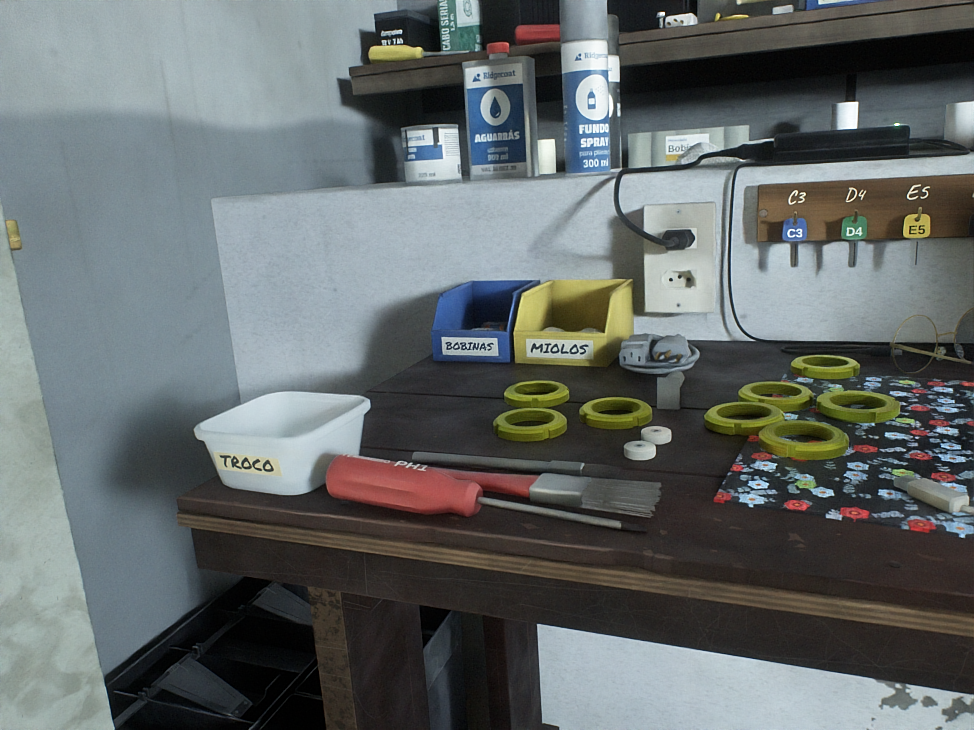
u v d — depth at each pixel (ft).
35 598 1.739
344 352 3.489
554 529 1.460
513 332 2.668
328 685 1.926
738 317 2.825
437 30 4.765
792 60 4.281
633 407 2.098
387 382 2.560
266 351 3.647
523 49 3.906
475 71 3.548
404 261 3.261
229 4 3.610
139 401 3.192
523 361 2.684
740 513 1.476
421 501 1.519
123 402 3.116
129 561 3.172
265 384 3.699
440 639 3.198
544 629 3.479
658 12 4.042
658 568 1.342
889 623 1.211
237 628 3.494
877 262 2.614
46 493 1.733
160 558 3.329
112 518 3.085
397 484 1.531
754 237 2.735
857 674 1.275
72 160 2.859
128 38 3.077
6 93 2.613
